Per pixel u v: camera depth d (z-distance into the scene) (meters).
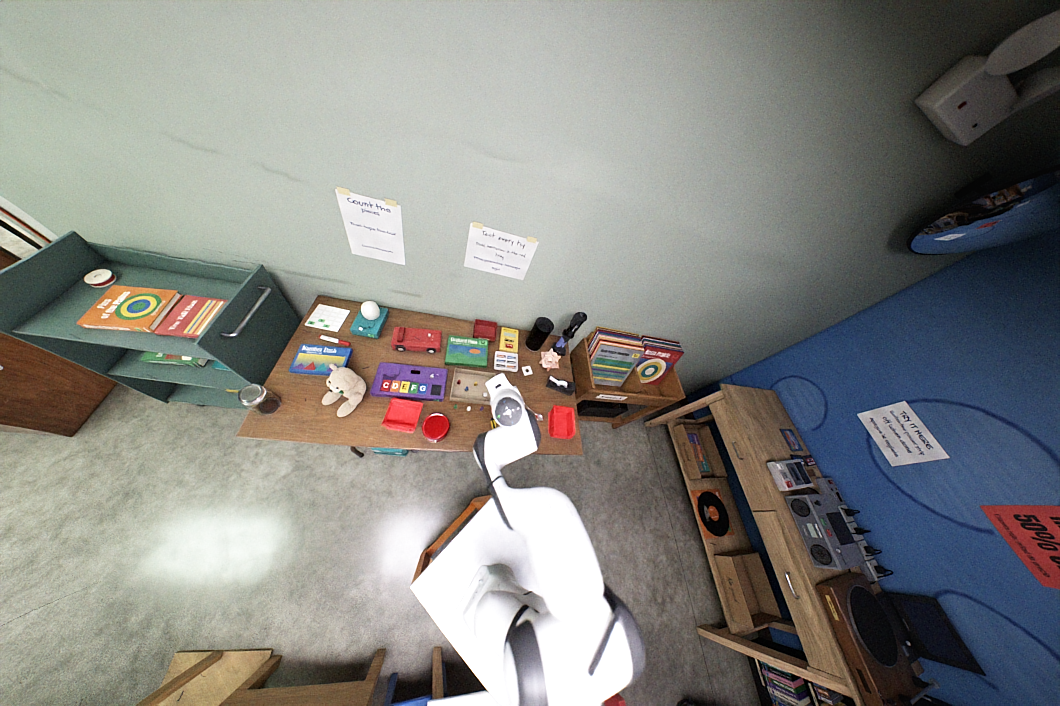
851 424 1.393
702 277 1.181
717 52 0.557
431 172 0.774
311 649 1.011
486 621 0.516
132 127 0.600
